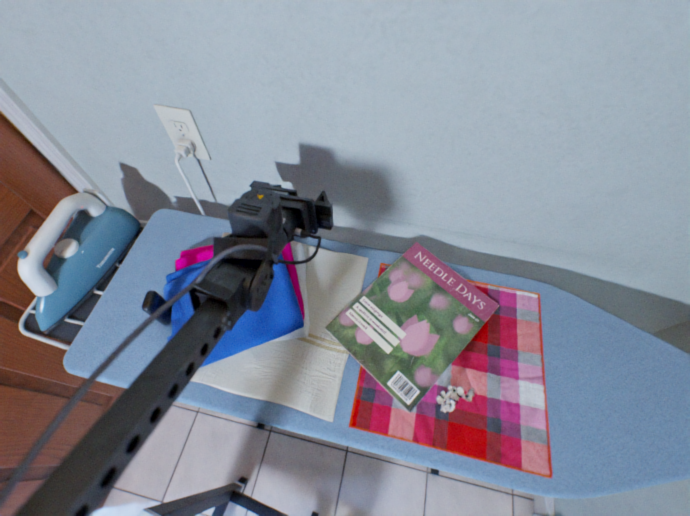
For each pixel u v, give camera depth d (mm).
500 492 1233
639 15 346
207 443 1312
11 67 597
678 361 597
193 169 728
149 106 603
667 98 405
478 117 480
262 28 442
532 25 374
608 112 434
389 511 1206
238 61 490
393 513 1203
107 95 603
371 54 439
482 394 570
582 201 565
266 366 593
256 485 1244
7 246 760
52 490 240
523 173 544
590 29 365
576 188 546
